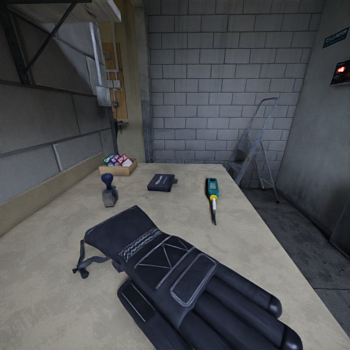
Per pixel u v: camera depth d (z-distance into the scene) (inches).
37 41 16.96
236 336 6.48
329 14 63.05
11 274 10.08
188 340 6.64
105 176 16.03
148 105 75.76
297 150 79.44
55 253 11.56
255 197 89.11
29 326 7.67
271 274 10.11
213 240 12.73
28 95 16.05
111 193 16.30
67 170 20.65
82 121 24.86
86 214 15.86
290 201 83.67
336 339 7.25
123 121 86.61
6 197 14.14
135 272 8.87
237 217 15.46
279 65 74.69
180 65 75.94
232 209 16.70
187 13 68.66
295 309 8.34
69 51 21.79
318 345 7.06
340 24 58.59
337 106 59.30
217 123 85.56
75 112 23.43
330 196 61.60
